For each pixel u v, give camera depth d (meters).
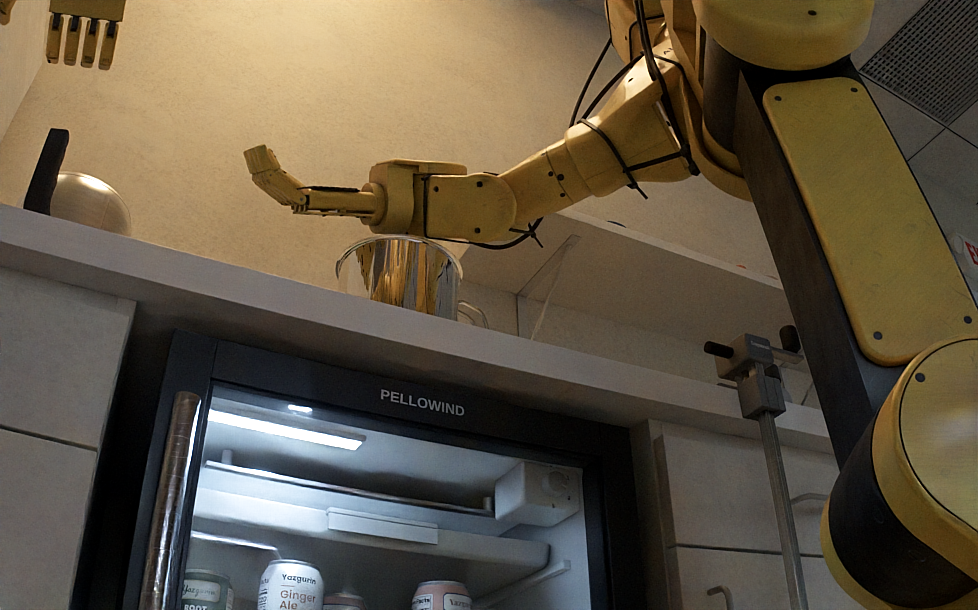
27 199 0.691
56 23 0.730
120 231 0.825
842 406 0.509
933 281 0.488
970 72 2.818
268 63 1.830
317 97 1.839
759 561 0.852
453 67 2.134
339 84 1.897
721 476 0.897
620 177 0.899
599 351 1.796
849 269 0.506
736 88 0.667
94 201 0.797
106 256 0.682
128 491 1.145
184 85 1.676
